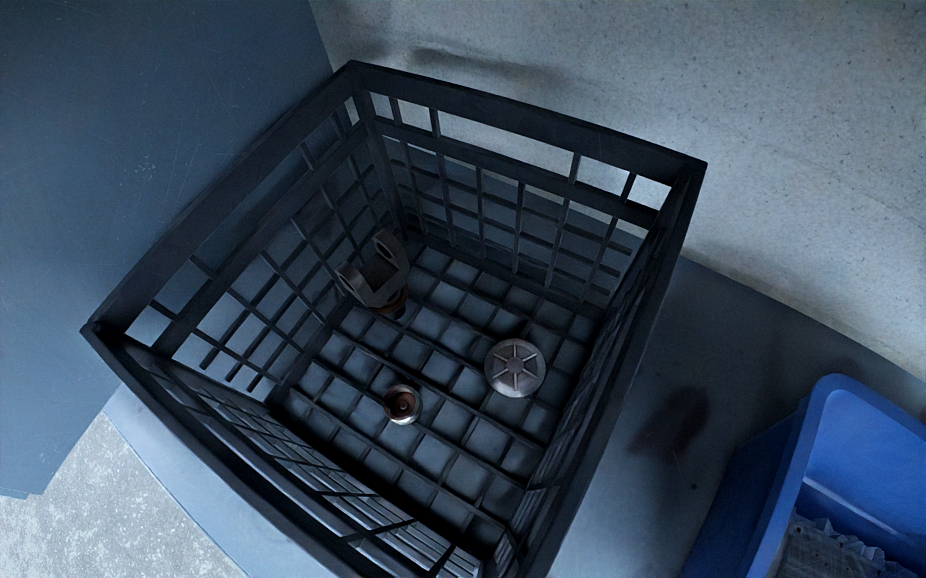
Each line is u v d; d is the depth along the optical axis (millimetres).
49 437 298
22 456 275
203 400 288
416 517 400
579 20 394
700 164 255
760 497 292
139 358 276
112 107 250
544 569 156
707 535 350
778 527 235
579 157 308
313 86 404
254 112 359
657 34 360
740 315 490
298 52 367
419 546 302
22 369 258
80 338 300
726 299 502
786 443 298
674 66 376
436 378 489
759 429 420
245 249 339
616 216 337
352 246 489
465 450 445
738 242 501
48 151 223
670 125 432
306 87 397
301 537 170
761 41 305
